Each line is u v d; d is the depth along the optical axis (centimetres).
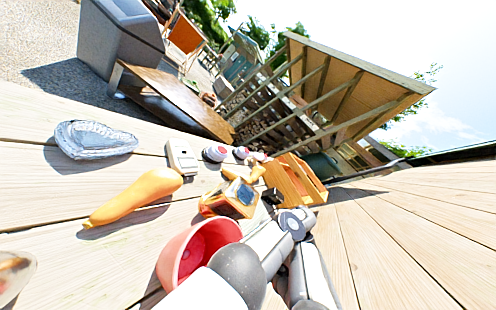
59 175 14.7
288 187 49.5
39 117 16.5
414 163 138.3
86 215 14.3
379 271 21.7
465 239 23.3
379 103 105.5
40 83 74.5
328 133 109.7
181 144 29.5
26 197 12.3
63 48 99.9
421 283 17.9
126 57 100.1
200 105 134.8
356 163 463.9
